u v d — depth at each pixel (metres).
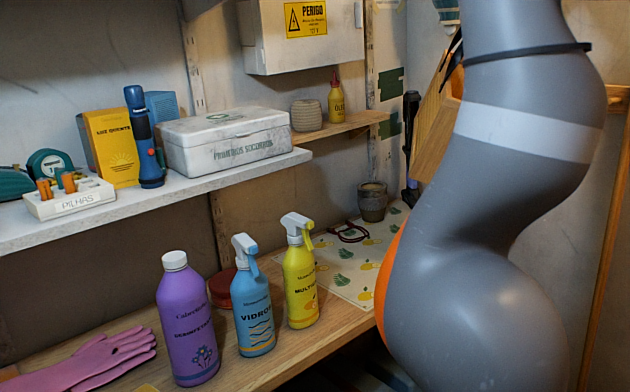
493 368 0.438
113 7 0.898
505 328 0.445
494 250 0.537
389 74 1.424
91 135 0.736
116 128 0.742
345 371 1.369
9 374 0.864
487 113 0.447
